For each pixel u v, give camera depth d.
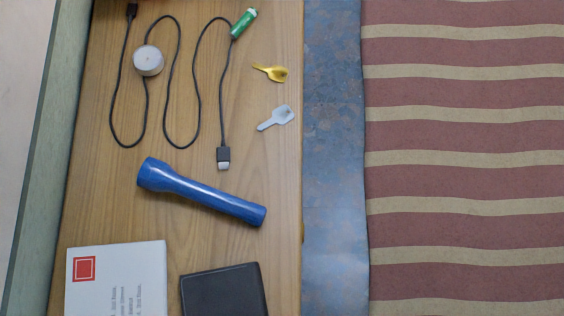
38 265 0.666
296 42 0.804
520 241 1.522
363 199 1.563
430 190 1.567
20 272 0.621
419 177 1.578
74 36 0.763
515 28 1.739
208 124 0.762
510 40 1.726
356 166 1.595
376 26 1.733
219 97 0.772
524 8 1.762
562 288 1.481
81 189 0.730
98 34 0.806
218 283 0.675
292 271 0.698
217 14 0.818
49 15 0.683
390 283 1.478
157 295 0.674
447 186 1.571
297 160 0.746
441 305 1.465
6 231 0.589
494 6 1.765
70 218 0.718
